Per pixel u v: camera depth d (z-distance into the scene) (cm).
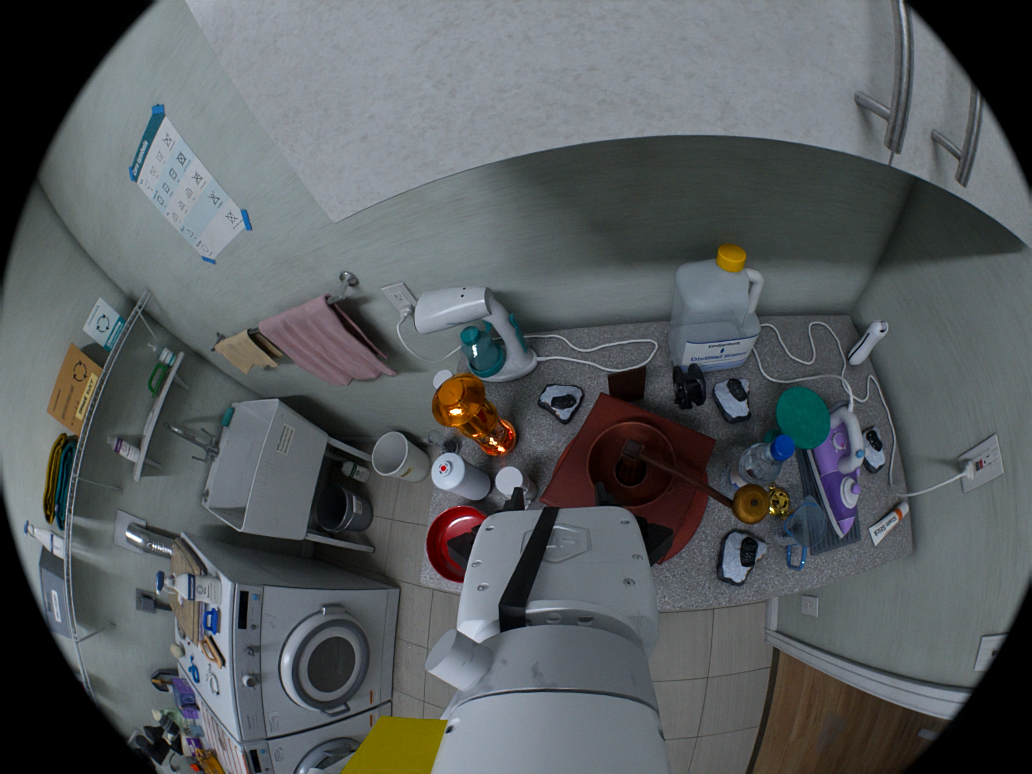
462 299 55.1
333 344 76.4
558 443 63.2
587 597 11.6
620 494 40.8
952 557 15.1
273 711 48.5
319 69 9.7
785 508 42.6
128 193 26.5
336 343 76.5
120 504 52.3
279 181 41.4
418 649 122.2
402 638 126.6
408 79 11.5
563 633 8.7
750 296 48.0
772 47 6.8
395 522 161.1
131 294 61.0
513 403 70.6
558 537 16.7
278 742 40.7
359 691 90.9
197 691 36.8
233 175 37.1
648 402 62.0
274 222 49.8
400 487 171.1
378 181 17.5
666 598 43.7
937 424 26.7
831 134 9.6
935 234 20.5
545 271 62.9
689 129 13.0
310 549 161.0
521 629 9.2
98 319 41.3
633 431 42.9
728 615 97.3
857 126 8.0
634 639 10.0
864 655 28.9
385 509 166.6
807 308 59.4
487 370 71.9
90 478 38.3
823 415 35.8
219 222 46.1
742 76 9.1
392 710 104.3
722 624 96.2
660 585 45.1
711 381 60.0
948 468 22.2
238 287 66.9
